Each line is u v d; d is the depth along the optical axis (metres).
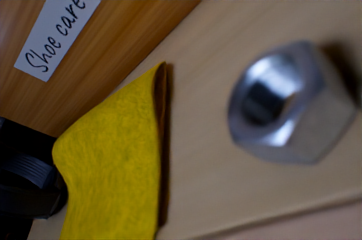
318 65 0.069
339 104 0.070
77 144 0.190
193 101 0.141
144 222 0.120
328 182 0.073
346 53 0.084
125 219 0.131
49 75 0.244
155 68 0.170
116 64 0.230
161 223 0.120
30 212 0.209
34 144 0.721
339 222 0.066
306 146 0.072
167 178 0.130
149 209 0.122
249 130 0.077
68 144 0.197
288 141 0.069
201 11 0.178
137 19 0.196
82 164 0.190
